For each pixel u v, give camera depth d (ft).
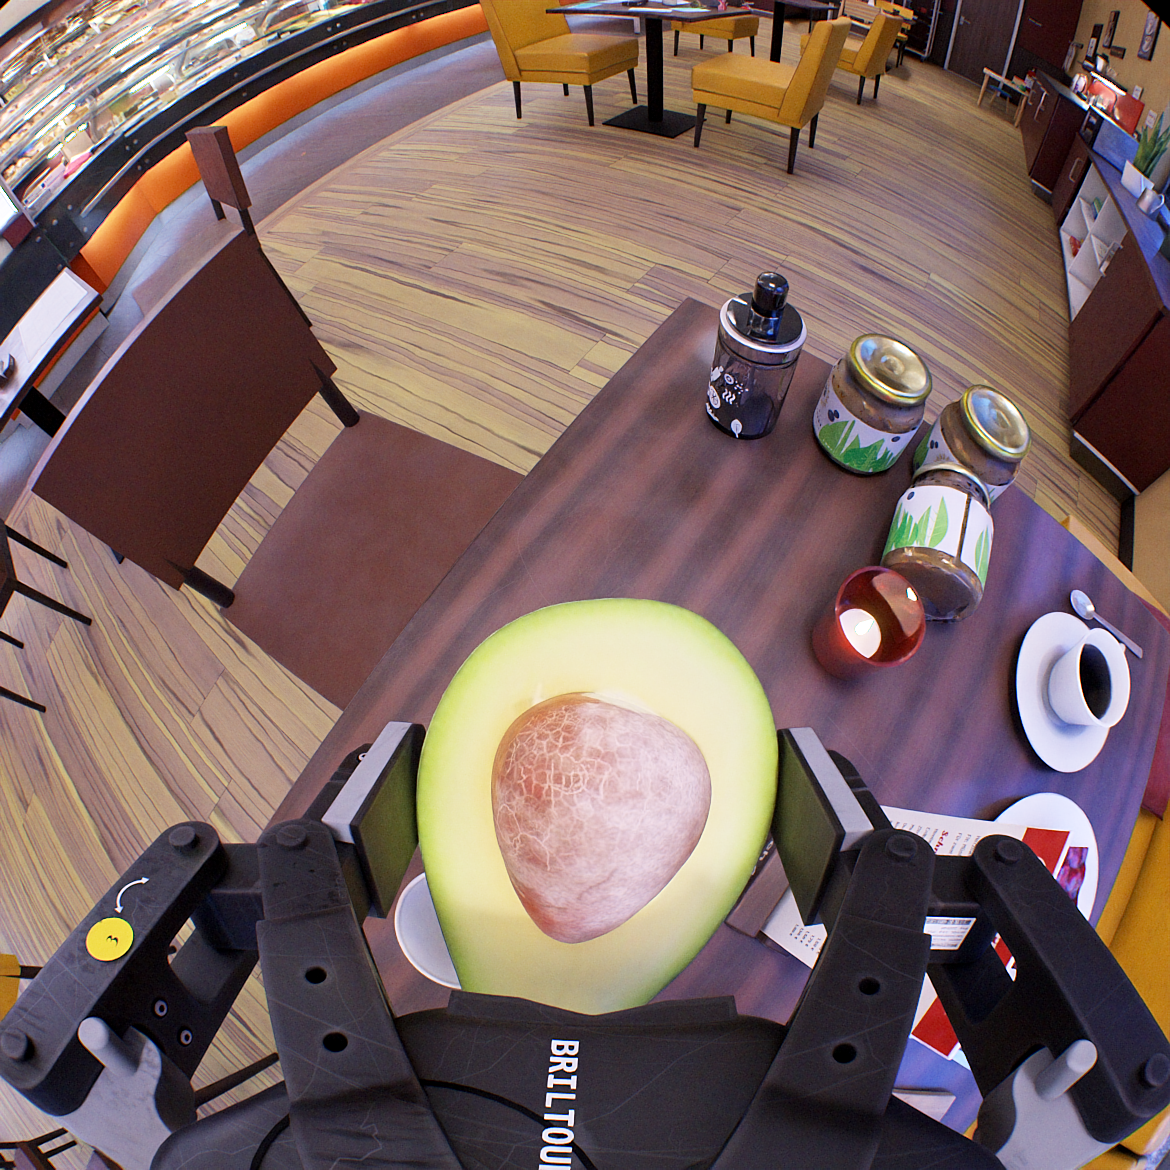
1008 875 0.179
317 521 2.628
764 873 1.040
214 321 1.783
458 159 6.569
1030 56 6.953
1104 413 3.298
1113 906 1.537
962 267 5.131
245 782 3.700
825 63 3.944
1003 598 1.278
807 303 4.869
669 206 5.606
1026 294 4.978
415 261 5.555
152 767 3.781
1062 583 1.270
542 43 5.724
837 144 6.407
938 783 1.142
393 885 0.289
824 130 6.640
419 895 0.943
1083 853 0.850
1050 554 1.305
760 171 5.936
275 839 0.227
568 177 6.025
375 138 7.465
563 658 0.346
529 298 5.102
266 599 2.508
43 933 3.149
